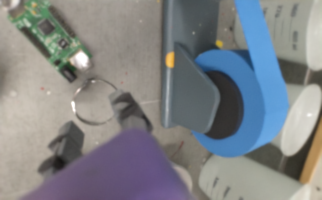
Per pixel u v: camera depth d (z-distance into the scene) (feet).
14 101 0.533
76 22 0.557
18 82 0.525
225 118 0.563
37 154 0.608
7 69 0.502
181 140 0.929
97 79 0.634
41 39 0.515
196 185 1.107
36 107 0.568
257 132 0.499
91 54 0.606
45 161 0.350
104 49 0.623
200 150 1.027
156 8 0.671
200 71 0.602
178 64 0.685
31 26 0.494
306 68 0.909
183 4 0.661
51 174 0.307
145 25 0.669
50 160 0.345
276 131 0.548
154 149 0.177
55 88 0.581
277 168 1.085
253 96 0.494
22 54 0.511
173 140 0.902
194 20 0.704
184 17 0.679
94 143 0.701
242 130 0.540
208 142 0.671
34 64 0.533
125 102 0.426
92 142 0.696
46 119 0.593
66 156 0.368
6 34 0.478
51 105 0.589
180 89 0.698
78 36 0.571
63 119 0.620
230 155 0.592
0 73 0.496
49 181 0.197
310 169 0.914
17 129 0.557
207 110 0.594
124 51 0.659
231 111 0.540
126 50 0.661
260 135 0.495
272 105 0.490
